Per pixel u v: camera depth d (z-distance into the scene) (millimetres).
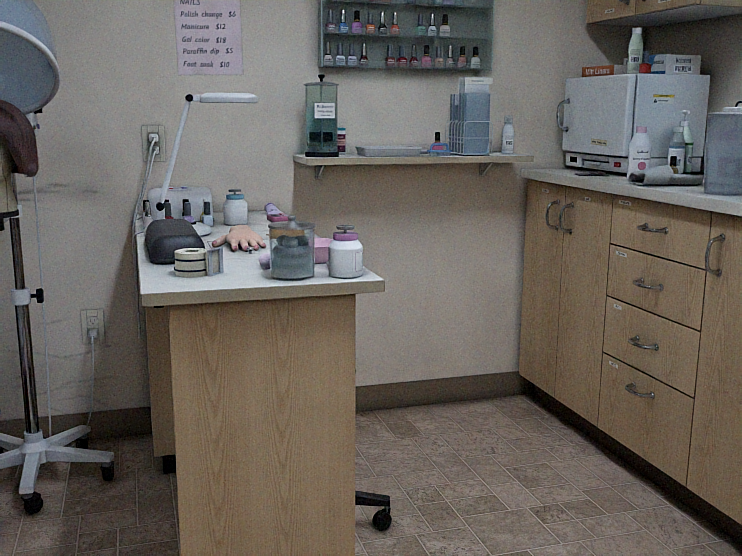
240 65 2631
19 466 2530
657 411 2293
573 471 2518
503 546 2082
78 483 2418
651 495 2363
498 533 2146
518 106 2945
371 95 2778
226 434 1650
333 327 1670
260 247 2019
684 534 2146
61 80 2487
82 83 2506
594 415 2615
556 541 2108
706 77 2625
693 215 2100
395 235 2908
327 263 1749
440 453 2644
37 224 2395
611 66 2715
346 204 2831
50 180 2536
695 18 2707
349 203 2833
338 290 1615
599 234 2529
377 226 2881
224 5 2579
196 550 1682
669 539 2121
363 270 1736
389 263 2923
